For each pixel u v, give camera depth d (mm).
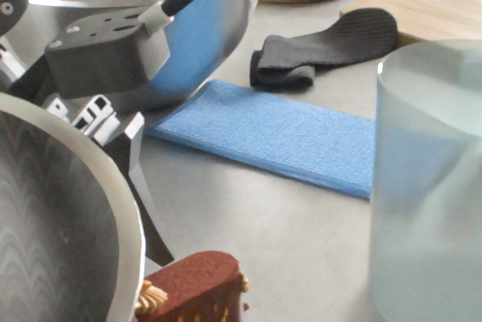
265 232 654
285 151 747
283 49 901
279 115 803
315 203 687
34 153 289
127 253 222
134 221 233
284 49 902
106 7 697
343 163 730
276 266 618
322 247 638
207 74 808
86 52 419
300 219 668
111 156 518
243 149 749
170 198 693
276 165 727
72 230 286
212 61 784
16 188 303
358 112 820
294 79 856
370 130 779
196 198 693
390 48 934
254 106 819
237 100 829
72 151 268
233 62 916
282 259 625
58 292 309
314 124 787
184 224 662
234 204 686
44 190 292
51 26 724
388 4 1013
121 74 420
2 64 457
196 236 649
